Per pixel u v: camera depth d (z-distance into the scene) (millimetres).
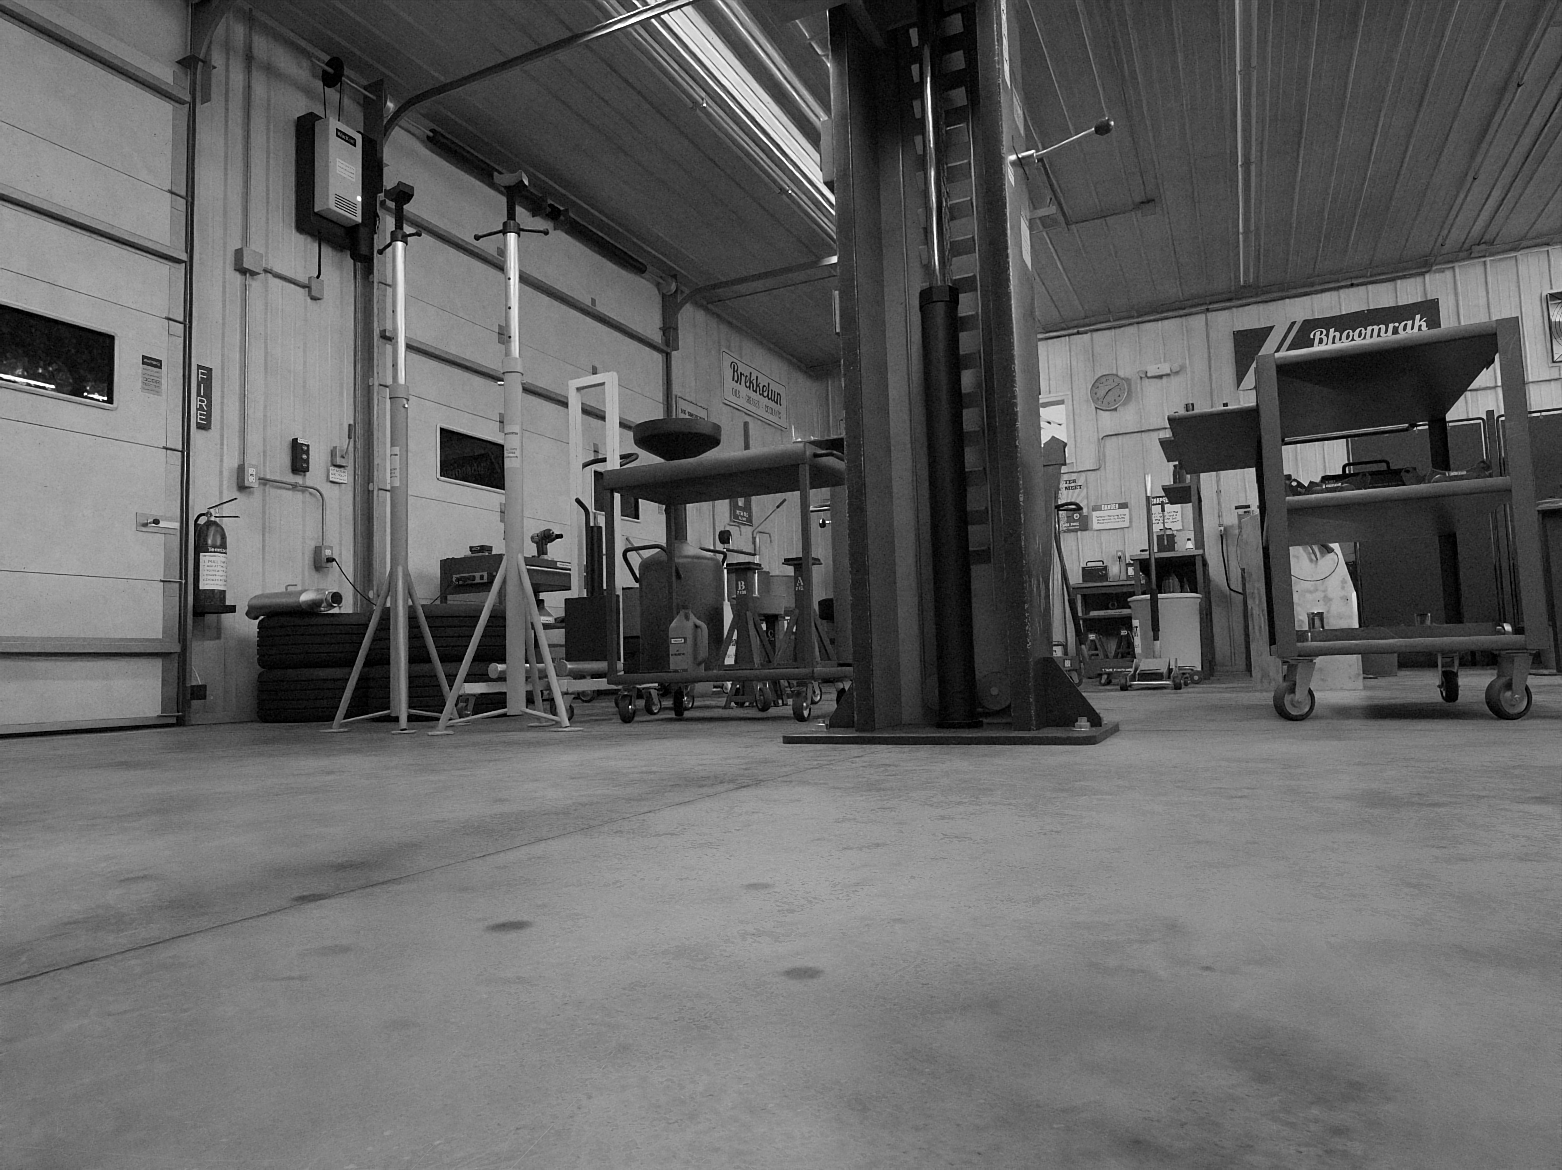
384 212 5635
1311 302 9310
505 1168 344
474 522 6140
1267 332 9435
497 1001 522
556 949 617
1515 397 2240
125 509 4216
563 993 531
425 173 6025
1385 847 850
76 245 4104
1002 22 2282
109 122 4260
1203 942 587
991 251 2205
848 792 1338
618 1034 468
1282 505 2435
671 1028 474
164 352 4416
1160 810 1094
